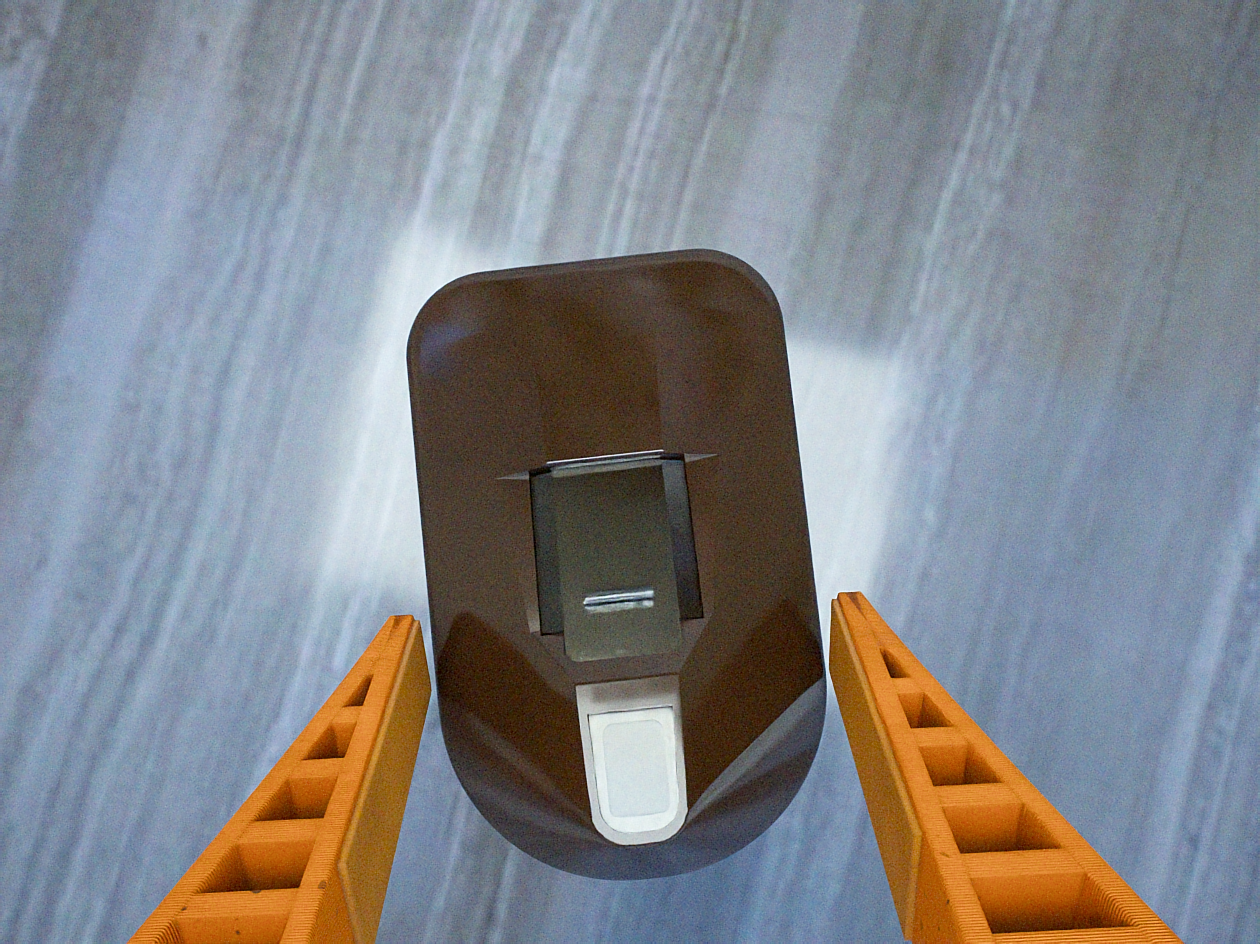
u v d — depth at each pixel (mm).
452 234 317
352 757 143
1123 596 311
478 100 319
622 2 321
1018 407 314
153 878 308
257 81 320
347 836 131
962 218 317
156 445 314
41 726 310
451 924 307
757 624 173
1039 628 310
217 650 311
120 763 310
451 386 183
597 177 318
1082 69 319
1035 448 313
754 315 184
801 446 313
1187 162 317
